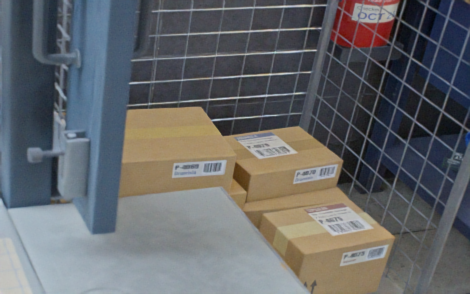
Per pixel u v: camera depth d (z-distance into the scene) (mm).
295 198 2350
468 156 1963
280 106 2778
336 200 2361
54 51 1114
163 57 2535
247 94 2709
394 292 2285
